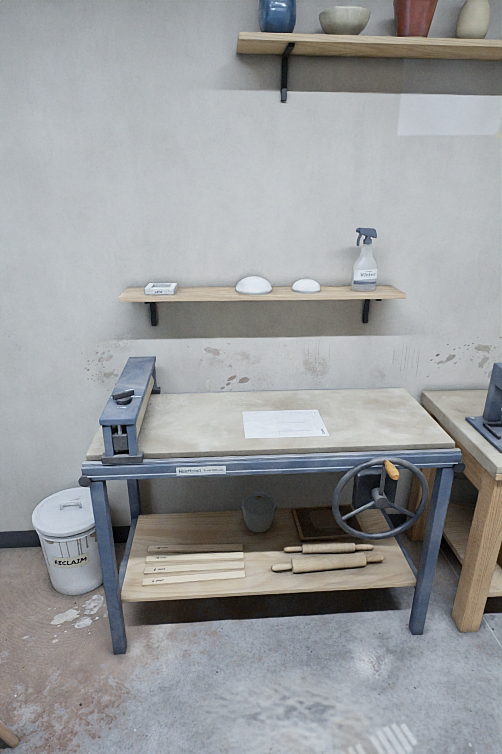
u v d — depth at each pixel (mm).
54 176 1750
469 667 1786
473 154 1834
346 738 1554
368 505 1546
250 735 1561
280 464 1560
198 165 1774
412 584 1862
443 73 1722
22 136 1694
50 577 2106
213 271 1925
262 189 1822
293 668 1778
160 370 2067
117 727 1581
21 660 1800
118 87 1661
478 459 1727
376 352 2114
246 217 1856
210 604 2045
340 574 1895
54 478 2228
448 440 1649
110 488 2272
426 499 1548
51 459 2189
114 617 1752
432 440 1648
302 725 1591
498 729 1583
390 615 1999
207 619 1975
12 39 1586
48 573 2201
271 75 1683
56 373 2035
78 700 1662
